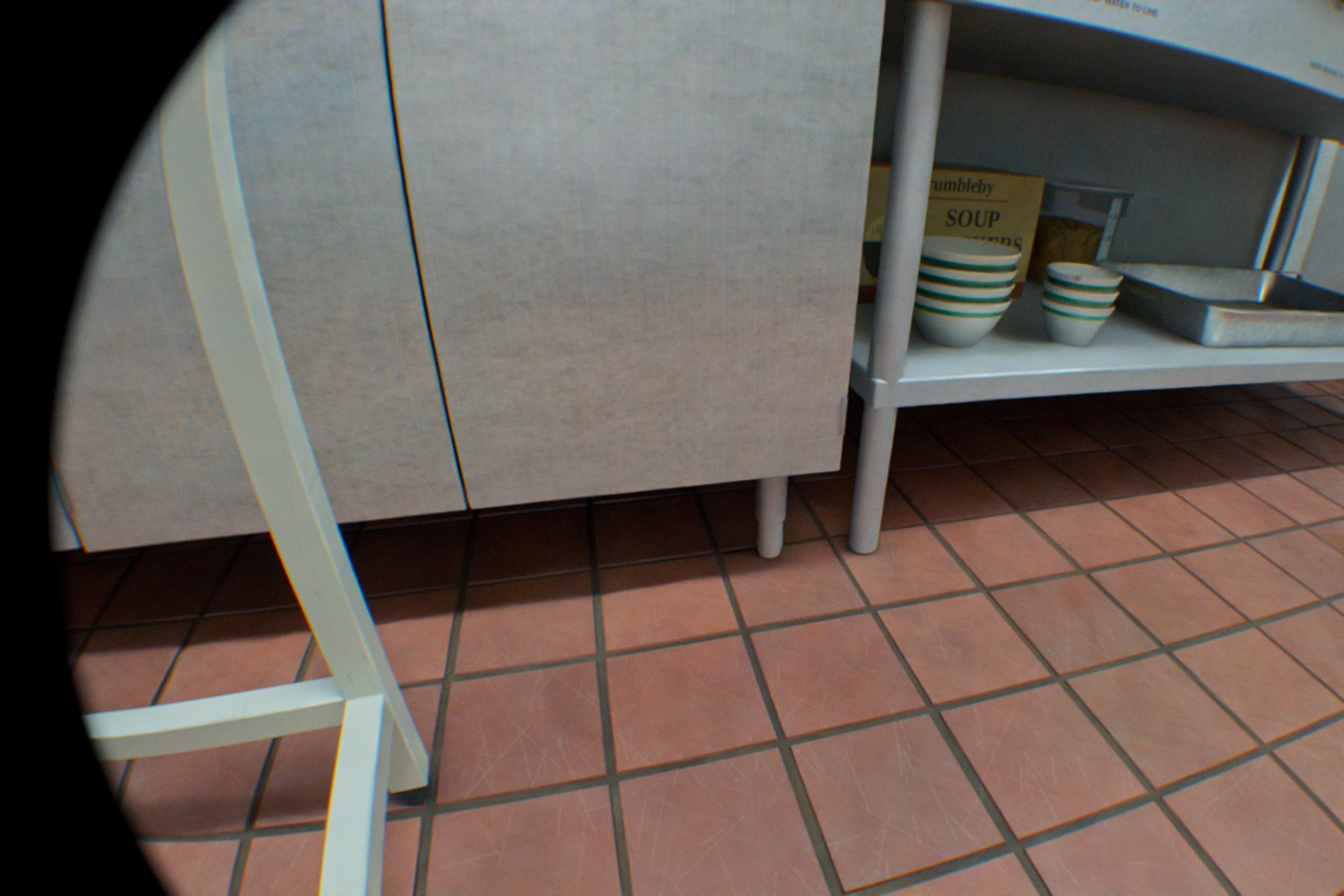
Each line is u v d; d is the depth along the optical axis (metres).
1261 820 0.531
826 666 0.677
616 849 0.493
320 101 0.416
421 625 0.688
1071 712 0.639
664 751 0.575
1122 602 0.795
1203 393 1.489
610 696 0.625
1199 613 0.783
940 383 0.749
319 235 0.461
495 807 0.513
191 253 0.276
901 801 0.546
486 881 0.458
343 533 0.824
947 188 0.964
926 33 0.552
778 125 0.527
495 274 0.518
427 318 0.525
